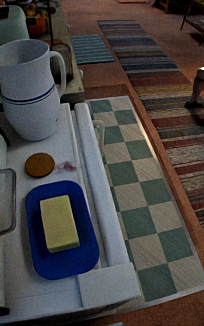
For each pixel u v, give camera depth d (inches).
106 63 96.59
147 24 131.24
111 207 16.62
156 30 125.43
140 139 68.42
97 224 16.14
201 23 120.02
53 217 14.28
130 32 120.55
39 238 14.50
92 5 153.55
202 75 67.14
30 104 16.61
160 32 123.74
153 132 70.63
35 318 11.85
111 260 14.22
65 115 22.52
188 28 132.10
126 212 53.52
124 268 13.45
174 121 74.06
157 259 46.63
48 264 13.51
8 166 18.42
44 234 14.74
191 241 49.16
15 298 12.32
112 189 57.36
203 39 122.15
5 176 17.79
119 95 81.94
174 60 101.80
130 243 48.82
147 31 123.44
